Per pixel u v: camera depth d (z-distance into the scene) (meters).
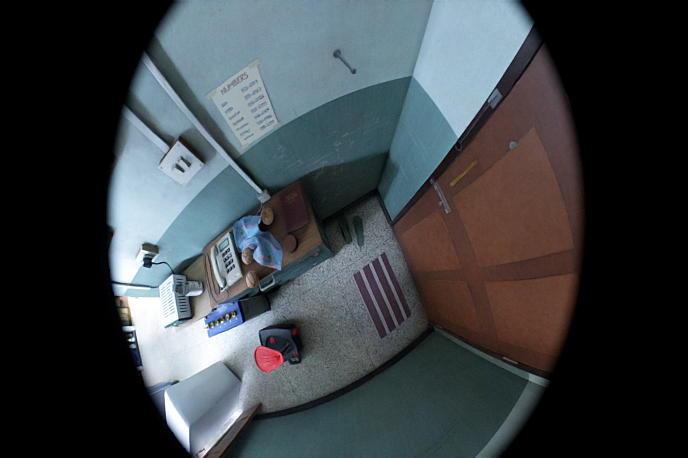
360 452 0.506
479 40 0.230
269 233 0.697
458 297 0.768
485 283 0.525
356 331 1.348
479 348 0.616
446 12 0.267
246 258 0.622
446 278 0.864
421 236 1.034
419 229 1.032
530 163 0.227
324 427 0.790
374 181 1.408
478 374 0.521
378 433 0.593
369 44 0.382
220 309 0.907
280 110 0.434
